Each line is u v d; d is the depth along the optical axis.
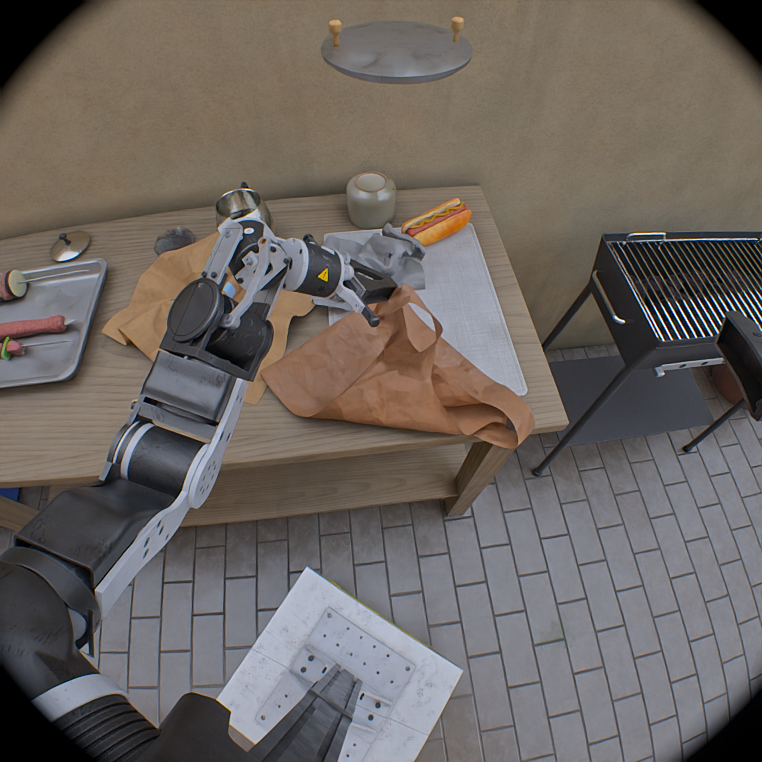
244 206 0.817
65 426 0.631
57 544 0.225
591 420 1.298
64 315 0.741
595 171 0.961
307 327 0.733
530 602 1.219
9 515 0.896
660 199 1.052
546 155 0.913
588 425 1.290
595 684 1.099
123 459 0.339
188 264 0.728
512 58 0.722
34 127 0.685
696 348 0.822
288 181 0.897
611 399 1.336
